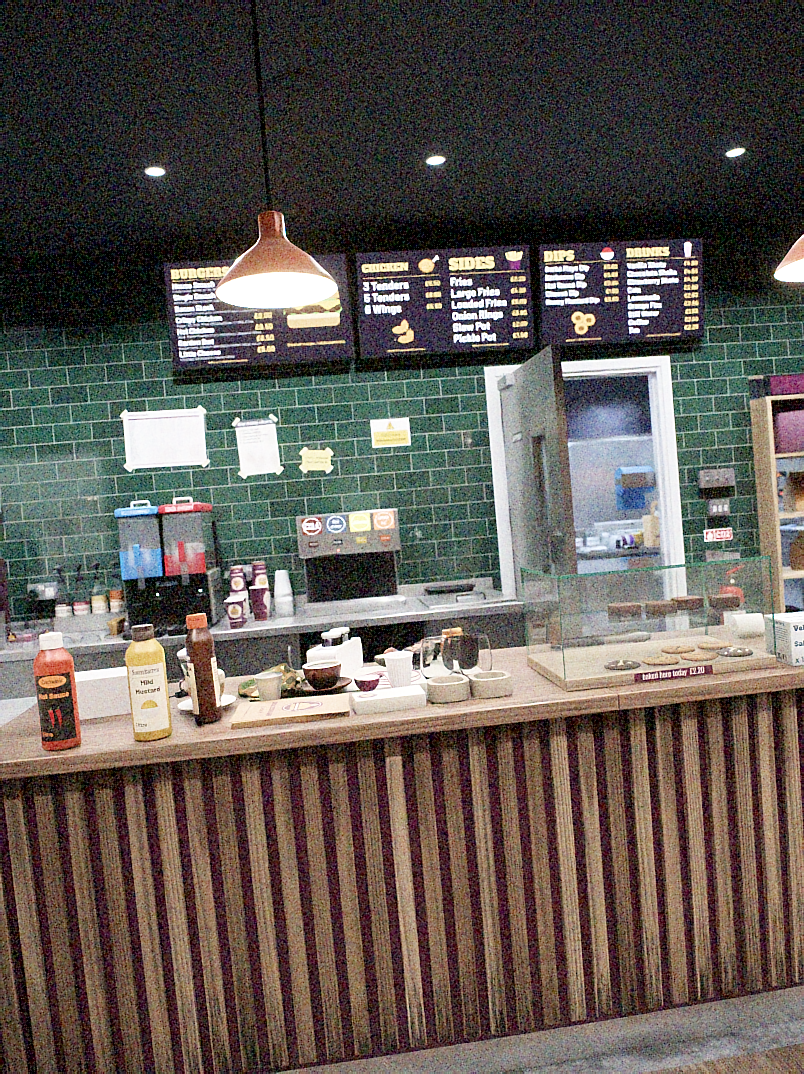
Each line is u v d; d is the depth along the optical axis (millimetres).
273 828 1777
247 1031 1762
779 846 1894
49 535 4138
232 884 1750
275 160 3261
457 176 3577
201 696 1825
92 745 1724
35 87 2561
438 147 3269
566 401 8850
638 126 3217
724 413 4534
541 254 4234
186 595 3724
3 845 1713
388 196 3741
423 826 1795
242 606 3646
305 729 1718
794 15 2501
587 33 2529
